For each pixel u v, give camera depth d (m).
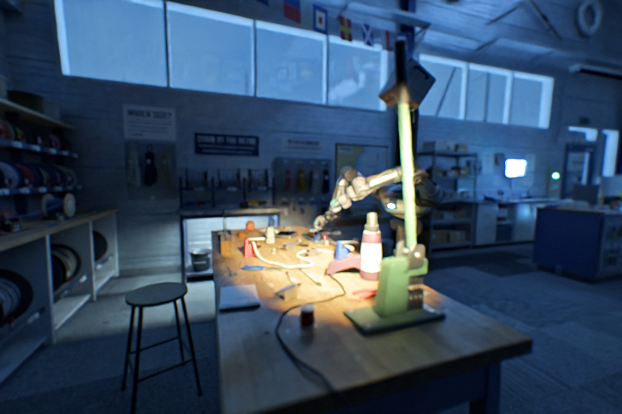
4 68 3.030
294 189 4.244
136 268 3.682
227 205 3.648
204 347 2.075
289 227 2.226
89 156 3.403
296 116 4.230
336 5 4.019
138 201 3.623
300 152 4.302
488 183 5.697
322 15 3.361
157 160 3.625
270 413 0.471
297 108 4.224
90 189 3.436
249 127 4.010
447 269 3.958
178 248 3.834
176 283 1.718
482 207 5.063
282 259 1.363
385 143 4.805
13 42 3.101
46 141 2.817
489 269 3.975
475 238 5.099
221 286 1.009
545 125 6.198
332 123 4.438
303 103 4.244
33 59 3.170
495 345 0.659
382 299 0.761
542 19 5.804
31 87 3.177
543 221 3.895
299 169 4.242
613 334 2.345
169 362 1.904
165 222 3.750
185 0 3.601
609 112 6.835
